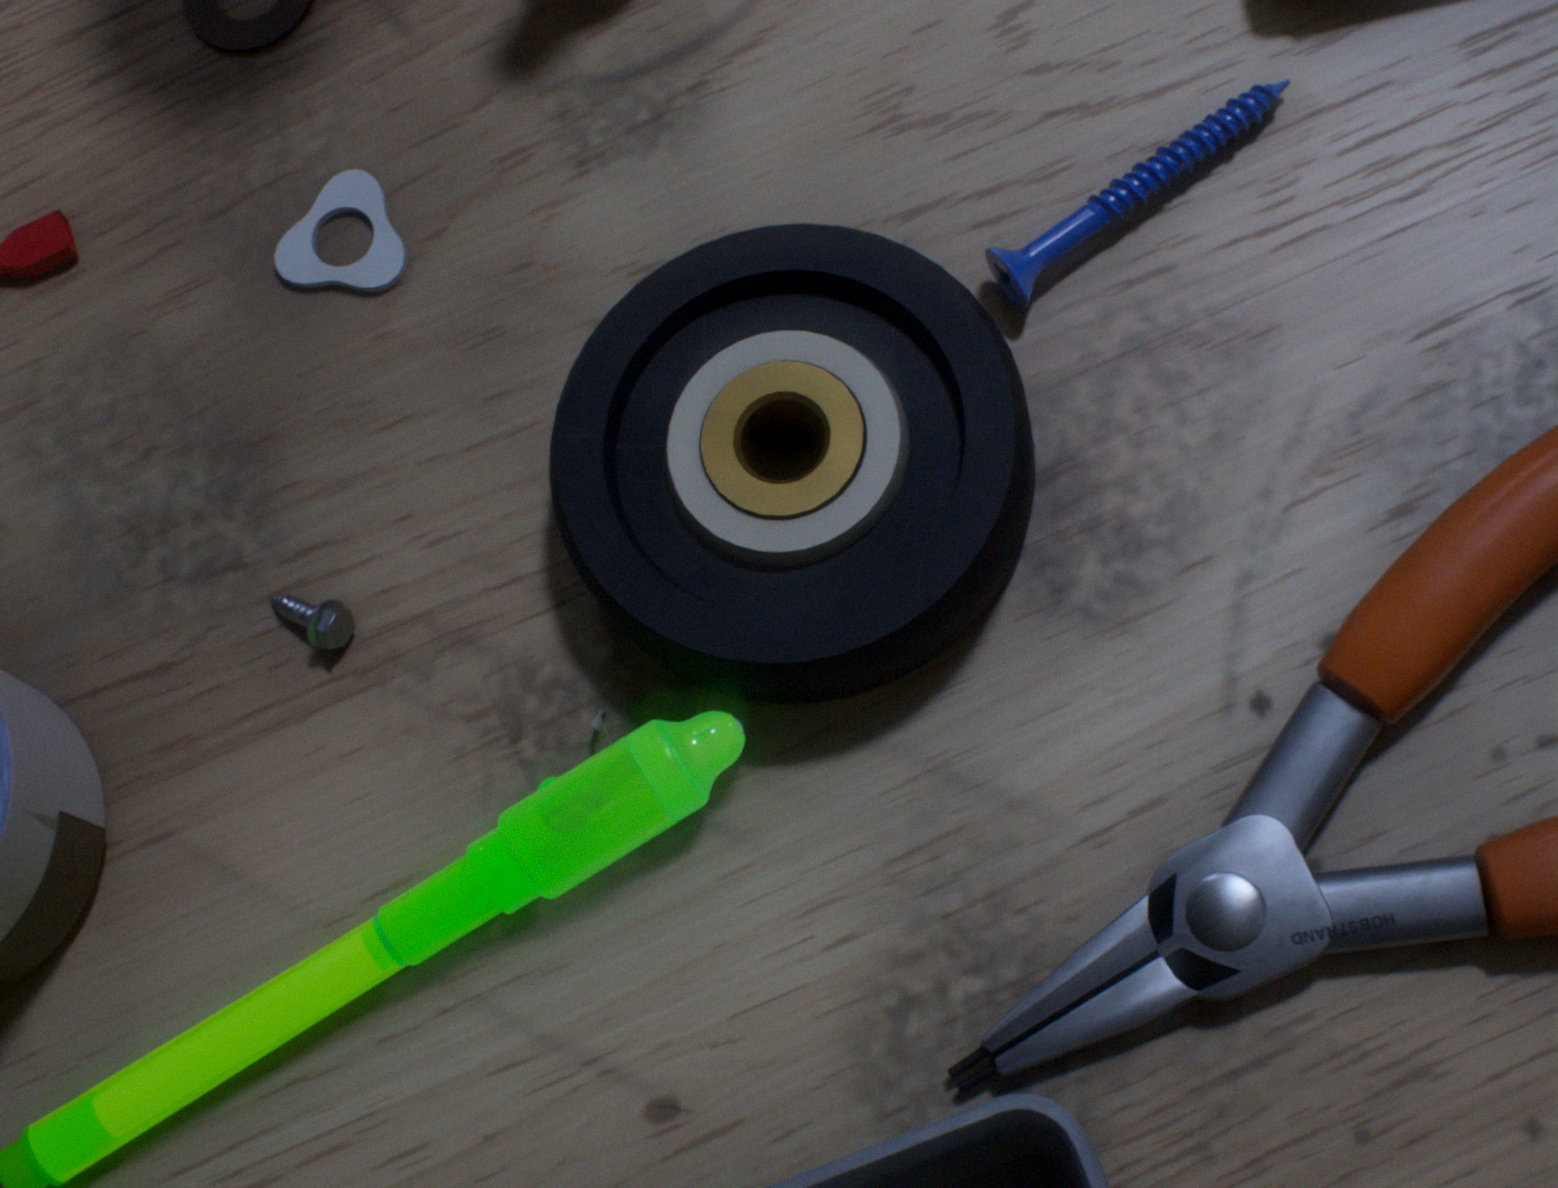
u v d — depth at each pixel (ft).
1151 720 1.178
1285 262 1.233
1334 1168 1.104
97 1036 1.225
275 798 1.245
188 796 1.254
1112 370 1.233
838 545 1.166
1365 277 1.223
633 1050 1.176
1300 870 1.118
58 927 1.218
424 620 1.259
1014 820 1.176
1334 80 1.257
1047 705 1.189
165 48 1.387
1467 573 1.125
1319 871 1.141
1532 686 1.151
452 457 1.282
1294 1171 1.107
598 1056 1.178
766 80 1.314
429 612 1.259
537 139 1.328
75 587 1.299
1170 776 1.169
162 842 1.249
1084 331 1.241
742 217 1.293
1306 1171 1.106
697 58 1.325
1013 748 1.186
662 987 1.182
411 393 1.297
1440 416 1.196
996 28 1.299
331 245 1.330
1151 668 1.185
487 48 1.350
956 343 1.176
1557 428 1.142
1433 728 1.153
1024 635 1.201
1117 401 1.227
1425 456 1.192
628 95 1.326
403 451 1.288
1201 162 1.256
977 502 1.151
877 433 1.171
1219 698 1.175
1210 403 1.219
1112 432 1.223
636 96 1.325
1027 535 1.215
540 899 1.205
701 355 1.213
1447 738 1.151
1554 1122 1.094
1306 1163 1.107
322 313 1.319
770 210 1.291
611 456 1.200
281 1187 1.186
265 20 1.376
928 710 1.199
